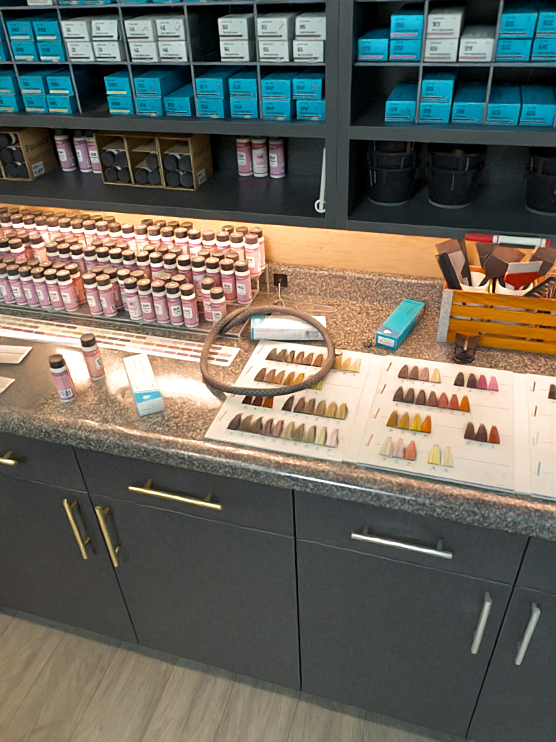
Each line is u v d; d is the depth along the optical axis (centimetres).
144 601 149.0
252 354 130.4
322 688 148.1
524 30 89.9
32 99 119.1
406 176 112.6
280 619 135.2
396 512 103.7
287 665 146.6
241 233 139.6
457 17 91.8
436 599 114.4
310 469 102.3
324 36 97.6
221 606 139.4
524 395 114.9
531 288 125.6
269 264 149.7
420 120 101.5
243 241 140.5
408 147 109.1
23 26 112.2
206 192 127.5
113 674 168.6
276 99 105.6
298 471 102.1
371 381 120.7
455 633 119.0
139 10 117.9
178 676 167.3
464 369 122.4
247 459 104.9
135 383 118.9
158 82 110.2
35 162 139.2
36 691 165.8
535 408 111.7
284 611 132.7
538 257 121.4
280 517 113.9
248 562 125.7
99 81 124.1
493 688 126.2
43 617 172.3
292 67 112.1
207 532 123.8
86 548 142.2
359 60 100.0
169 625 152.5
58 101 117.7
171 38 105.4
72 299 145.1
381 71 117.6
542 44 91.4
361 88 107.5
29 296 147.7
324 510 109.0
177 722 157.6
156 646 161.7
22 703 163.4
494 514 93.5
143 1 103.0
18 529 146.5
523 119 97.0
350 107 100.6
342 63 96.9
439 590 112.6
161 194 127.8
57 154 149.9
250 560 125.1
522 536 98.2
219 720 157.5
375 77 118.6
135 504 125.5
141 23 104.3
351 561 115.3
